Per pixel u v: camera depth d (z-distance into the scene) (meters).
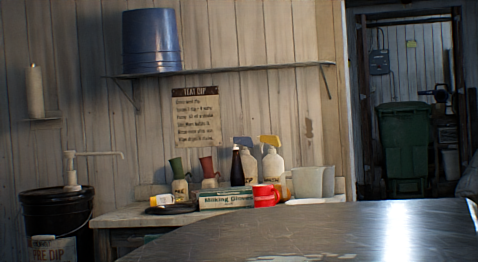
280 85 3.445
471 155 9.419
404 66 11.312
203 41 3.506
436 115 9.675
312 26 3.403
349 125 3.409
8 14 3.695
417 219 1.065
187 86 3.533
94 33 3.612
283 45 3.433
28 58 3.686
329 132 3.405
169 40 3.299
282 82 3.442
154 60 3.263
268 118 3.464
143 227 3.106
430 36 11.215
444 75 11.203
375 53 11.259
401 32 11.296
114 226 3.083
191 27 3.514
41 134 3.692
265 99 3.462
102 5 3.596
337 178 3.390
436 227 1.006
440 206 1.174
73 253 3.301
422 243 0.908
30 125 3.702
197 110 3.526
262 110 3.467
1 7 3.705
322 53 3.393
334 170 3.329
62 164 3.682
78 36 3.629
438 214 1.104
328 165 3.374
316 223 1.078
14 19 3.690
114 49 3.595
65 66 3.649
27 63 3.688
